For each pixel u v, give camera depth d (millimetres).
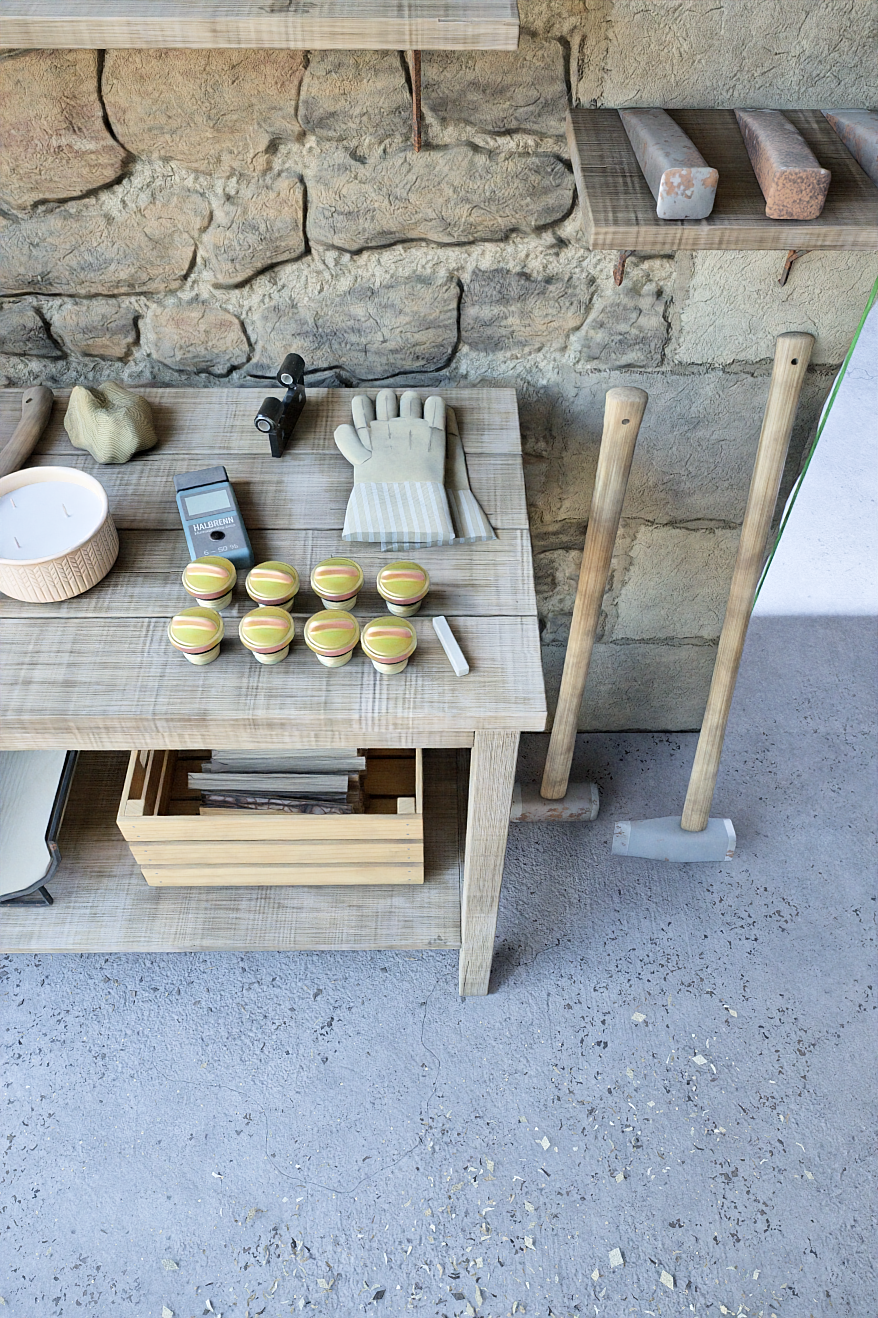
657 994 1568
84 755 1597
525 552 1051
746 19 933
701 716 1842
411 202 1066
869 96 989
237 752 1425
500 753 1007
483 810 1098
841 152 933
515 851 1720
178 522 1075
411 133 1021
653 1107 1463
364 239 1102
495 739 987
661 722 1854
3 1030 1524
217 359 1230
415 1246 1350
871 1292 1322
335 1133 1438
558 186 1067
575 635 1370
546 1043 1519
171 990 1564
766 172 859
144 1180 1397
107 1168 1406
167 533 1064
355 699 930
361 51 960
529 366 1255
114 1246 1347
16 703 924
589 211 863
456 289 1167
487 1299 1313
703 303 1170
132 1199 1382
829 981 1583
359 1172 1406
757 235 852
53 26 737
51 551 968
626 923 1640
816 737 1873
